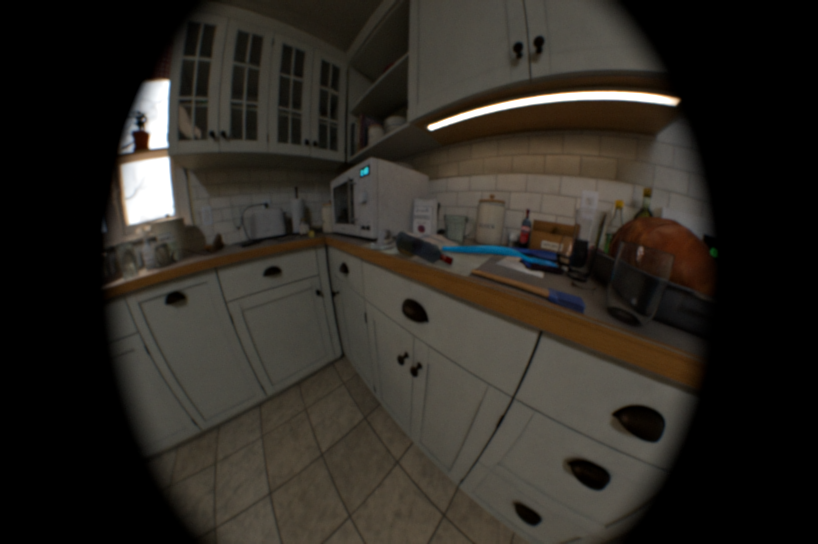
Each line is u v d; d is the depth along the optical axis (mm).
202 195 576
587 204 415
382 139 769
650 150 198
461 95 422
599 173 360
